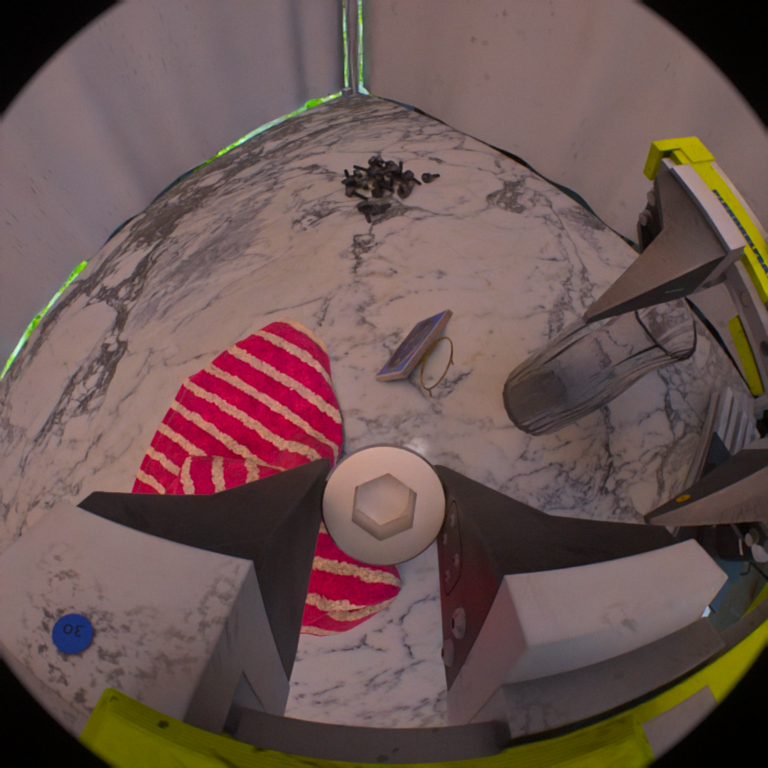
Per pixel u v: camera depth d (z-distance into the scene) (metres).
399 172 0.426
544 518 0.054
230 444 0.317
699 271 0.072
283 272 0.388
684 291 0.089
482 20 0.275
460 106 0.454
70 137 0.233
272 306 0.373
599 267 0.411
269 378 0.326
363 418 0.336
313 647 0.262
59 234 0.327
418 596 0.283
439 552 0.076
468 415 0.339
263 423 0.323
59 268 0.366
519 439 0.332
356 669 0.256
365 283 0.384
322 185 0.439
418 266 0.394
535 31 0.251
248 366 0.324
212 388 0.329
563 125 0.363
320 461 0.093
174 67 0.275
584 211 0.449
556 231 0.427
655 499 0.309
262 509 0.054
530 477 0.320
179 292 0.379
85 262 0.505
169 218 0.424
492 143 0.489
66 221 0.318
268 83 0.427
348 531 0.074
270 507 0.055
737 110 0.125
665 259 0.076
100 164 0.308
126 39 0.176
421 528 0.074
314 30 0.377
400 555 0.073
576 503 0.311
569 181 0.453
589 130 0.344
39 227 0.287
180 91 0.320
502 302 0.382
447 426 0.335
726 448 0.282
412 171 0.454
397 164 0.459
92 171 0.308
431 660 0.260
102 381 0.340
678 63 0.145
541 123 0.395
